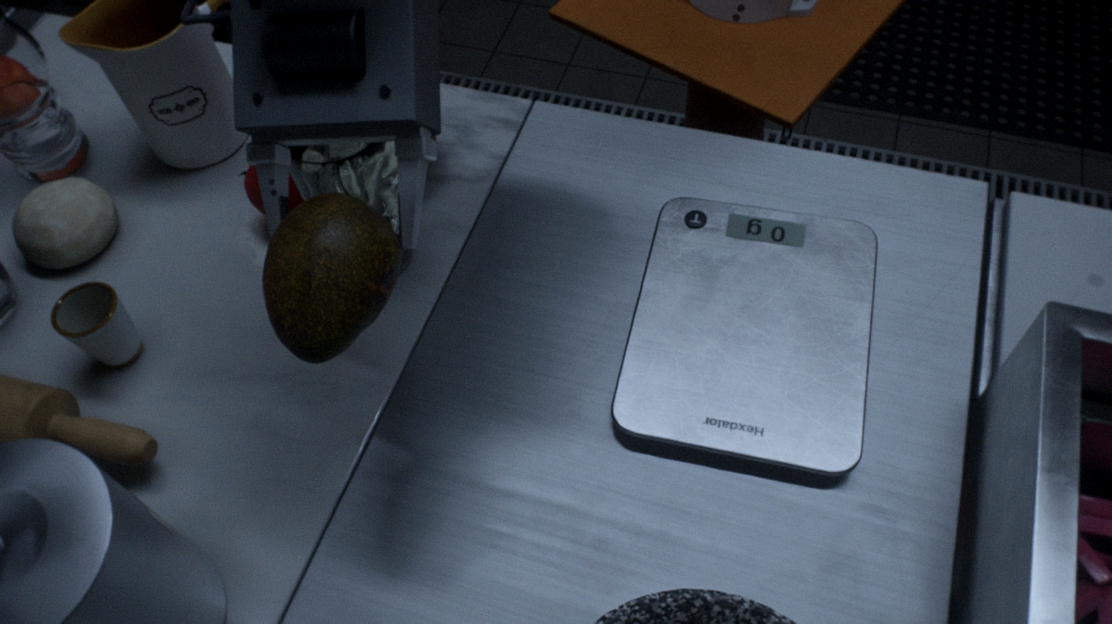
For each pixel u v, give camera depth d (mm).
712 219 686
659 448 601
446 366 648
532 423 618
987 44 2100
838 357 611
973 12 2166
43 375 667
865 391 595
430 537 576
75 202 705
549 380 636
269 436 626
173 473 614
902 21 2163
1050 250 671
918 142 1945
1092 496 599
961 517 583
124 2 719
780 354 615
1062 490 453
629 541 566
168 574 485
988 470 549
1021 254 671
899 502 569
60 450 455
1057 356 497
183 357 668
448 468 603
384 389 641
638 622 440
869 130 1974
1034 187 1888
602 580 553
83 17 690
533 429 615
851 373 603
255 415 636
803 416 587
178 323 686
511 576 558
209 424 634
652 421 592
